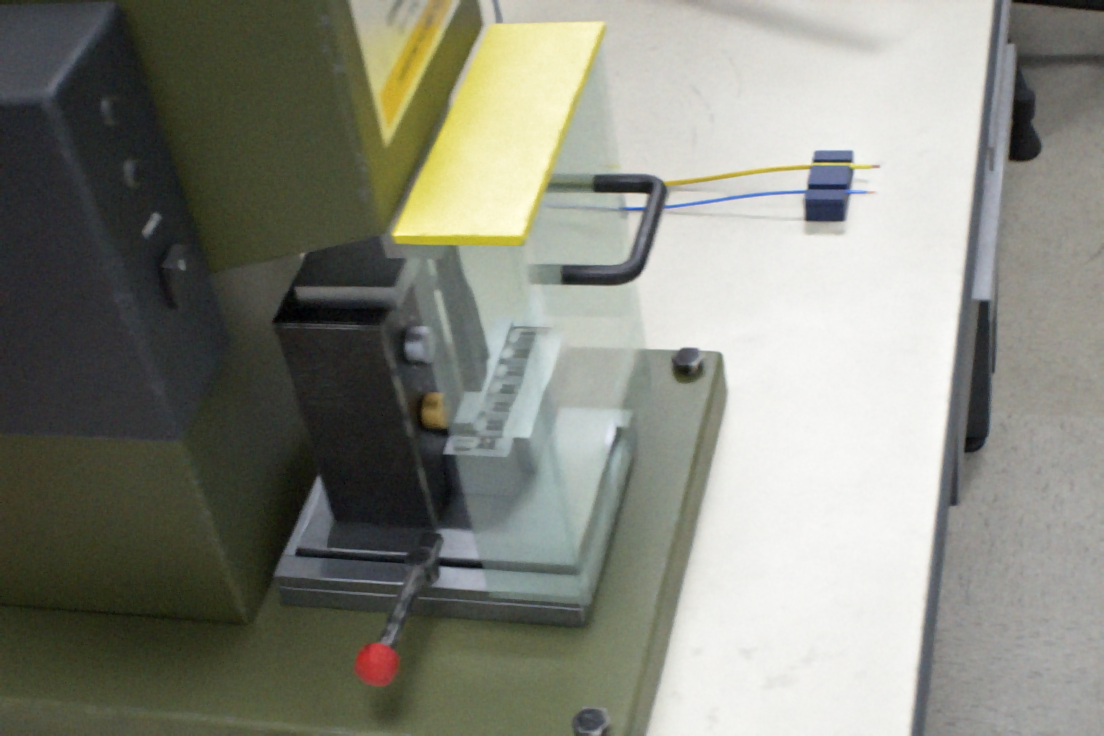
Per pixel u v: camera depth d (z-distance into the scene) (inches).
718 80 45.95
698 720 31.55
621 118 45.47
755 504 35.05
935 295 38.54
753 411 36.94
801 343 38.18
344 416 31.58
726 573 33.90
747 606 33.23
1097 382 86.87
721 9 48.41
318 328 30.30
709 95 45.53
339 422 31.71
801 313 38.88
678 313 39.60
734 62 46.43
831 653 32.10
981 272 60.05
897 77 44.67
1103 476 82.45
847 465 35.37
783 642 32.47
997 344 90.02
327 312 30.44
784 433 36.32
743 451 36.16
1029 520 81.33
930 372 36.87
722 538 34.56
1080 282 92.27
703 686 32.07
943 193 41.02
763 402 37.08
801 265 40.05
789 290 39.50
